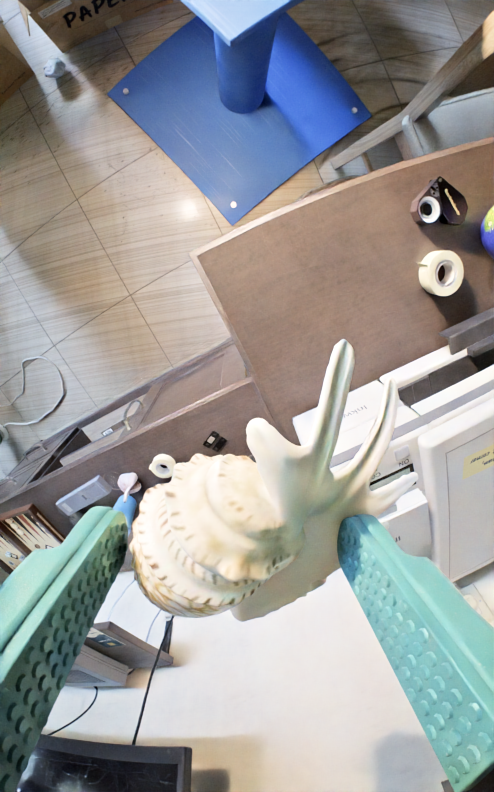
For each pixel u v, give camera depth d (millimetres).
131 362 1104
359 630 466
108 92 663
